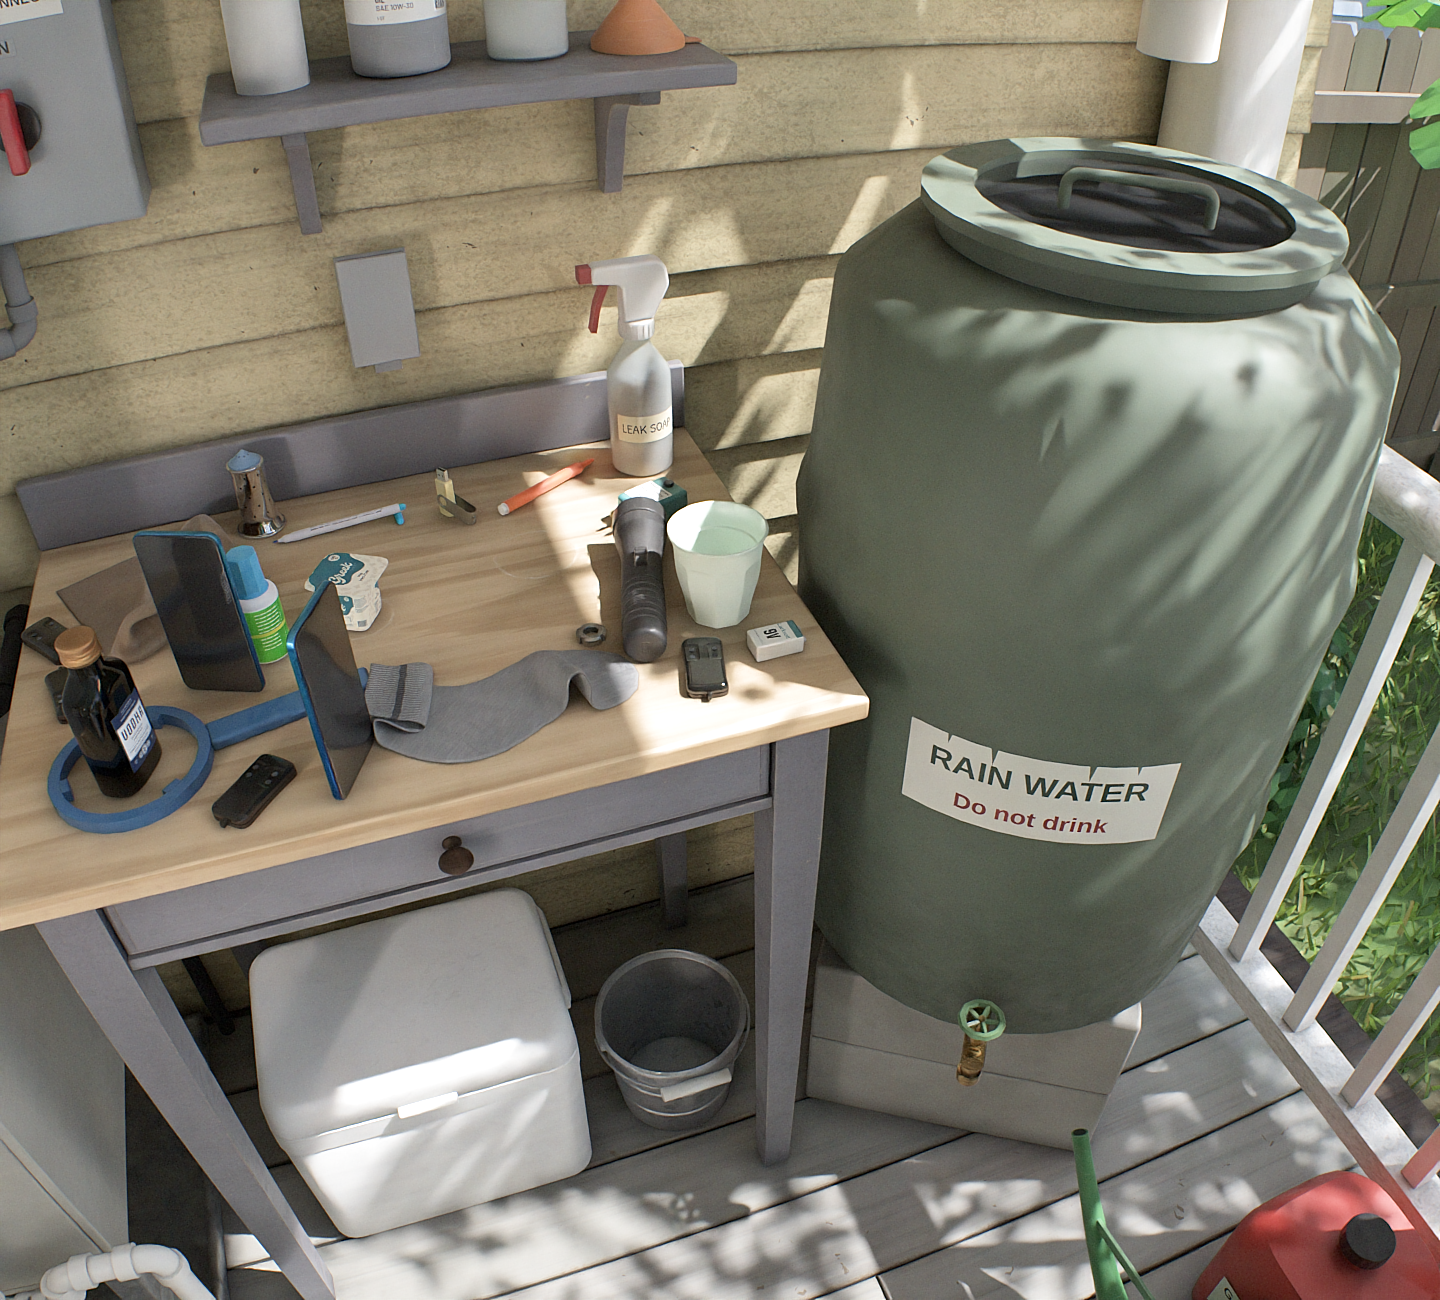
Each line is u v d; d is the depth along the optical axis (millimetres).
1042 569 908
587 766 917
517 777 905
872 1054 1509
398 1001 1339
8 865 818
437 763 916
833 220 1282
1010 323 863
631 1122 1584
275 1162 1513
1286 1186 1498
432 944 1404
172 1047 973
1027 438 858
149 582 903
